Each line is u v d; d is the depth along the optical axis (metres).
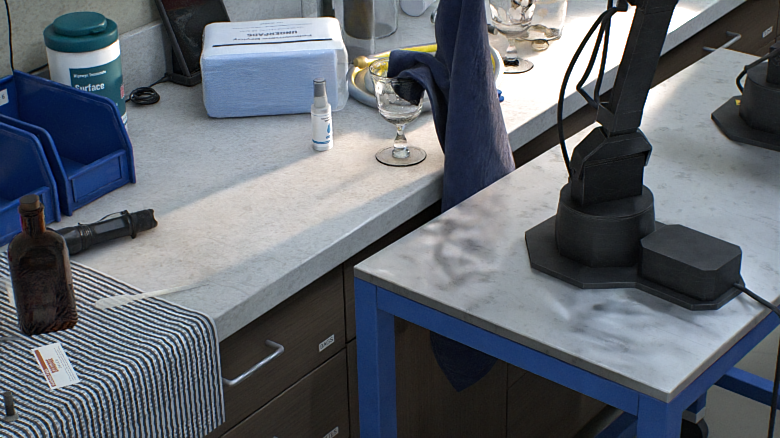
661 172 2.171
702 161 2.201
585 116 2.527
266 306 1.891
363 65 2.467
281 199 2.093
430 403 2.358
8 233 1.986
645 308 1.831
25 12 2.249
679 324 1.796
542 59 2.546
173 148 2.255
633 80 1.784
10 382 1.690
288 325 1.983
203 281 1.891
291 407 2.042
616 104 1.812
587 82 2.451
